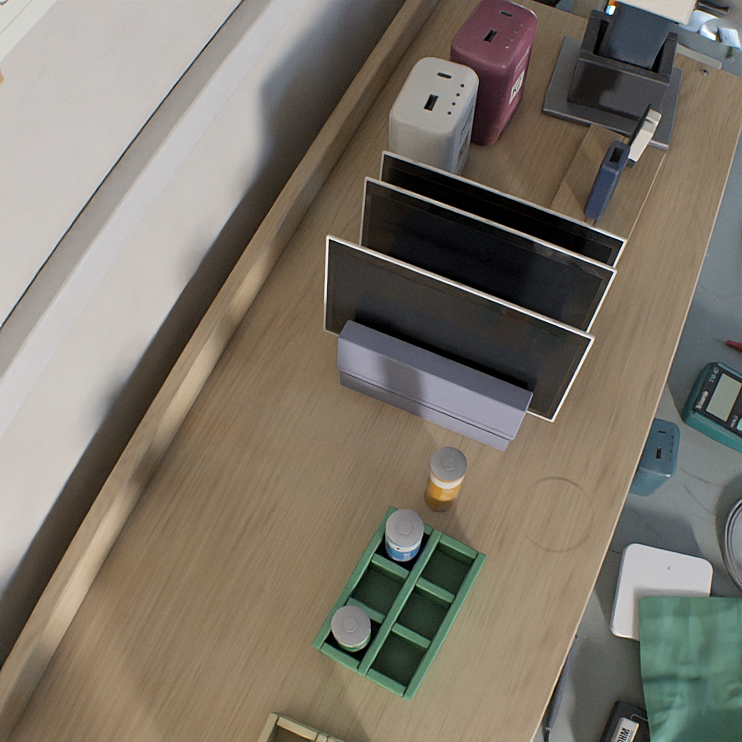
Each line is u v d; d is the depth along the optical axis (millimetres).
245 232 550
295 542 459
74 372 410
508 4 517
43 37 285
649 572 844
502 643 436
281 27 434
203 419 488
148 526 462
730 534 870
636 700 808
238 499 469
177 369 469
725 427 895
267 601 445
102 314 414
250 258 498
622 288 524
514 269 452
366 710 422
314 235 540
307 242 538
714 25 1505
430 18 622
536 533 460
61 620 425
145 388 499
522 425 486
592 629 839
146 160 369
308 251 535
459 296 414
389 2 625
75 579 423
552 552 456
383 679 401
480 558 425
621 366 502
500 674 429
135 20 334
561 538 459
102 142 352
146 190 375
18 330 334
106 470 490
